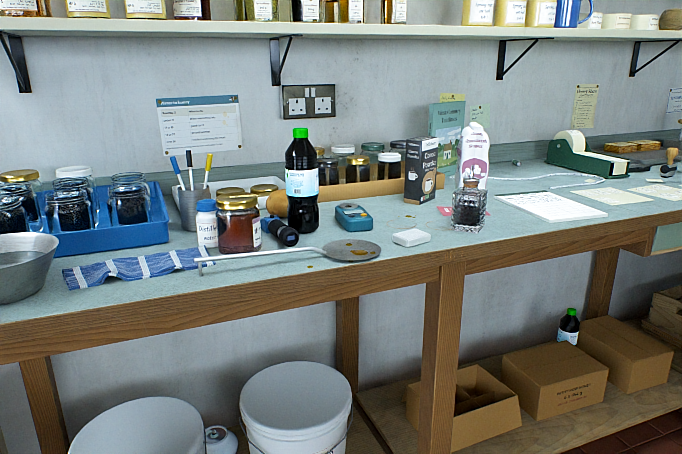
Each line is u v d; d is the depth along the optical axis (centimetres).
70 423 137.7
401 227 102.4
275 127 135.0
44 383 123.9
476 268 100.7
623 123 184.0
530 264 187.4
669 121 193.2
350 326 154.3
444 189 131.8
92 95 116.3
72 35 108.1
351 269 84.2
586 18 140.6
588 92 172.8
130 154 123.3
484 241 94.3
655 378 164.1
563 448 139.6
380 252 89.2
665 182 136.5
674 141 176.5
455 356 104.7
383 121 146.7
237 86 128.1
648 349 163.8
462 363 189.1
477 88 155.6
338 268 83.1
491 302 185.5
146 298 72.8
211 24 99.8
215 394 152.5
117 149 121.8
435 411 107.3
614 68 174.5
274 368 135.3
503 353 184.0
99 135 119.4
